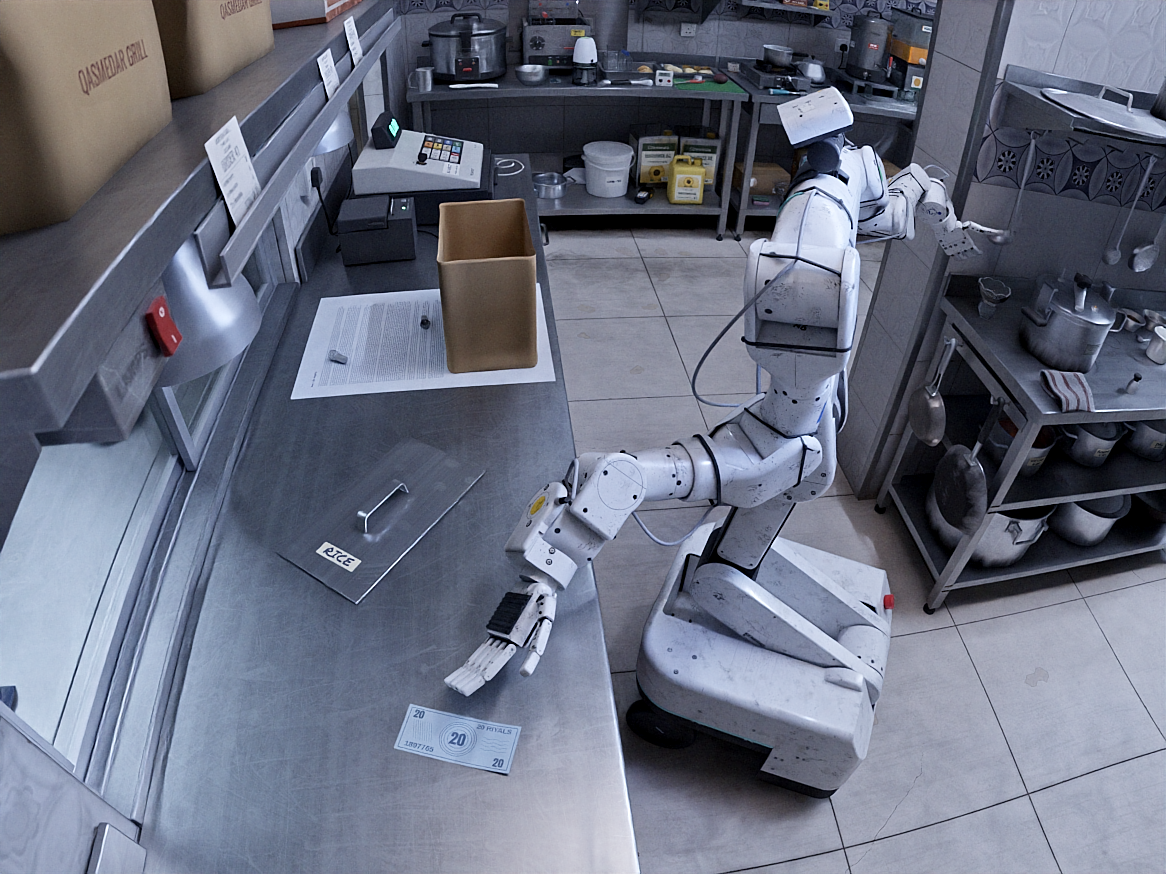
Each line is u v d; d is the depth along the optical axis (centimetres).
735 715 148.8
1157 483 179.1
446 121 392.5
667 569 219.7
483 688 91.0
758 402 105.0
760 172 392.1
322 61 73.1
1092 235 175.1
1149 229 174.0
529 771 82.5
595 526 91.7
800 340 88.4
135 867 66.5
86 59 36.4
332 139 107.0
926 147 176.7
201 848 71.3
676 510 238.2
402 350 147.4
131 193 39.2
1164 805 151.4
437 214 191.4
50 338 26.5
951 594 211.3
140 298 34.8
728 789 166.6
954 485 178.1
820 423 111.9
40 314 28.1
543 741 85.6
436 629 97.6
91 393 31.6
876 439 226.3
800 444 98.3
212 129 48.8
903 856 149.7
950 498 181.1
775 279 82.7
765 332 90.7
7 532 32.1
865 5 356.7
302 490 116.8
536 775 82.1
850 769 146.7
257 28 68.3
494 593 102.5
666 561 222.0
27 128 32.1
